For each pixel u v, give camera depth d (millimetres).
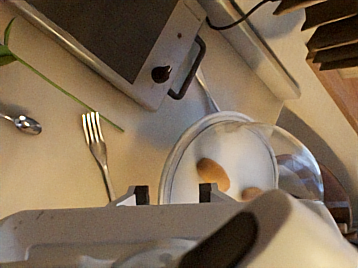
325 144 1042
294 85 790
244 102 767
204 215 205
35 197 489
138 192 250
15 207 473
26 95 470
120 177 577
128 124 578
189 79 621
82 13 477
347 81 748
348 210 1129
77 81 515
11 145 463
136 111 586
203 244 106
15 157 468
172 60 587
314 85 790
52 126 496
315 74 694
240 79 752
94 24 489
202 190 254
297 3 417
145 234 187
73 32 471
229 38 703
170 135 639
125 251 177
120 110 566
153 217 202
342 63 501
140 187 258
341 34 451
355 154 1023
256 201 103
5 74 451
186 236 186
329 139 1002
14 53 456
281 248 88
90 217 202
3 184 461
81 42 479
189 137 532
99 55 498
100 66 503
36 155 485
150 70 560
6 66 451
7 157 461
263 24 673
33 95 476
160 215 205
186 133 523
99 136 546
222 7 628
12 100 459
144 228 192
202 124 547
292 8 423
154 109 572
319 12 454
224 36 704
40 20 444
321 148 1078
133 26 531
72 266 148
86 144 533
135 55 537
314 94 823
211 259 100
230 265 89
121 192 580
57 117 500
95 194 549
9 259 164
